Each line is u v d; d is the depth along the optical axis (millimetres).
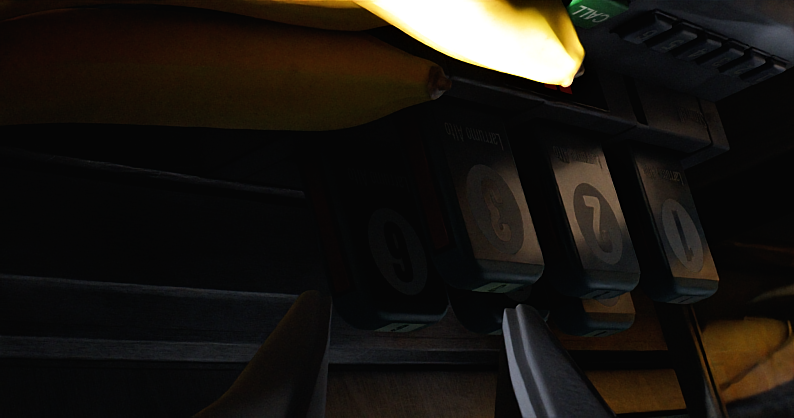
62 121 481
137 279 565
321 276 657
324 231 556
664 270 651
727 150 723
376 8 409
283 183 593
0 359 547
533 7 412
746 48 669
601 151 645
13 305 515
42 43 463
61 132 553
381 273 559
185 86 478
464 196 543
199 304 592
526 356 147
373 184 578
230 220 623
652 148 688
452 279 535
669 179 690
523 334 152
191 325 583
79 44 469
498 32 410
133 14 484
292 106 480
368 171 579
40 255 531
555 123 623
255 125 490
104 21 477
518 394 144
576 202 609
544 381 141
